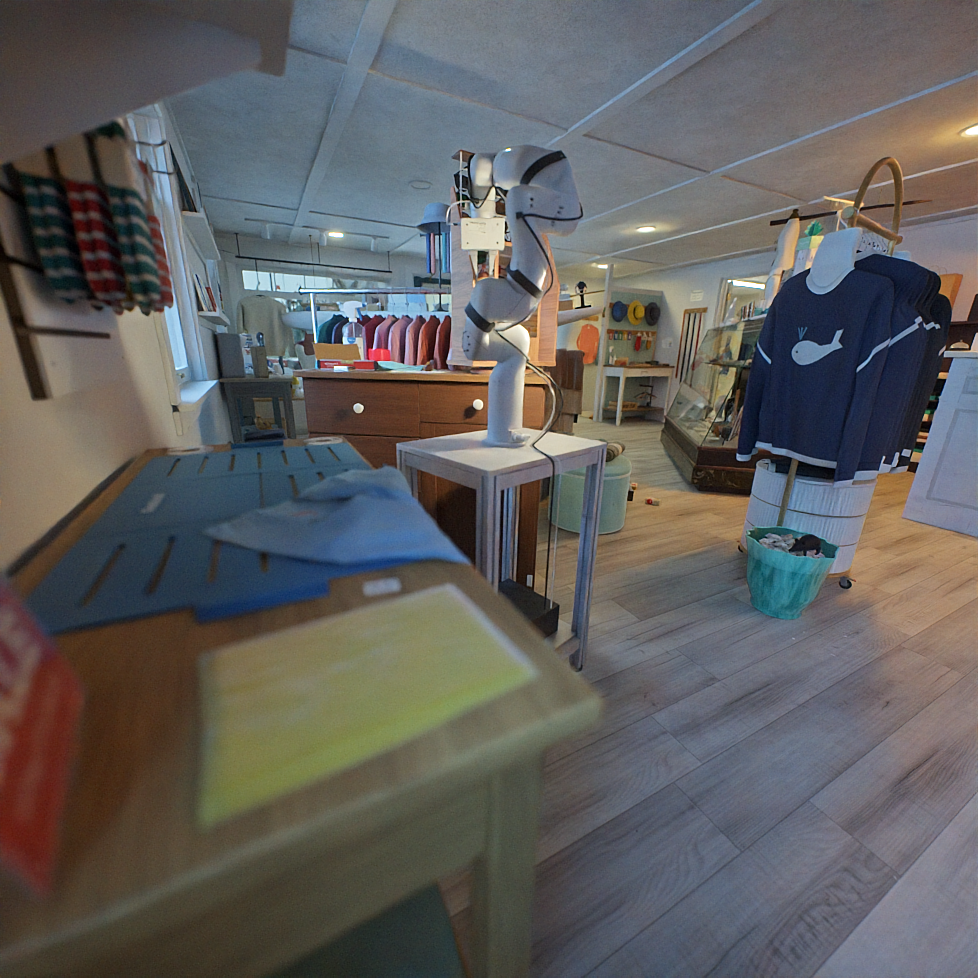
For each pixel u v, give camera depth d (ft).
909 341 5.042
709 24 5.449
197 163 9.907
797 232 10.845
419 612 1.164
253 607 1.176
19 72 1.329
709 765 3.735
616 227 14.318
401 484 2.254
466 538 5.594
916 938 2.645
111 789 0.701
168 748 0.774
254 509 1.880
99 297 1.884
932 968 2.516
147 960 0.710
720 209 12.356
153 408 3.702
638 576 6.881
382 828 0.868
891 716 4.282
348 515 1.669
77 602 1.182
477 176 3.808
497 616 1.177
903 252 6.155
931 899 2.838
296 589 1.216
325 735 0.790
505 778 0.961
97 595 1.216
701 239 15.606
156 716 0.840
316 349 5.530
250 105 7.480
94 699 0.877
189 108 7.611
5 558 1.445
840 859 3.054
